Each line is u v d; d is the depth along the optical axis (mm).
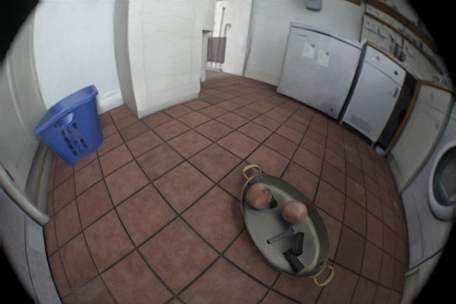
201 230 324
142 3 304
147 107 717
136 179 416
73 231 210
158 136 610
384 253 177
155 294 176
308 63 936
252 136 670
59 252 130
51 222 179
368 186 459
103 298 111
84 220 254
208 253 279
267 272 244
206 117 778
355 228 304
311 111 1135
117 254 224
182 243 290
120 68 633
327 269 222
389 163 644
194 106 890
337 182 477
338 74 794
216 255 277
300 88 1126
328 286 180
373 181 487
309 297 171
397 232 212
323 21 822
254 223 347
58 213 220
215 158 531
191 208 369
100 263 184
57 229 178
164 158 505
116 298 130
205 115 799
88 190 336
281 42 1373
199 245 292
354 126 898
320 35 695
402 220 244
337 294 149
